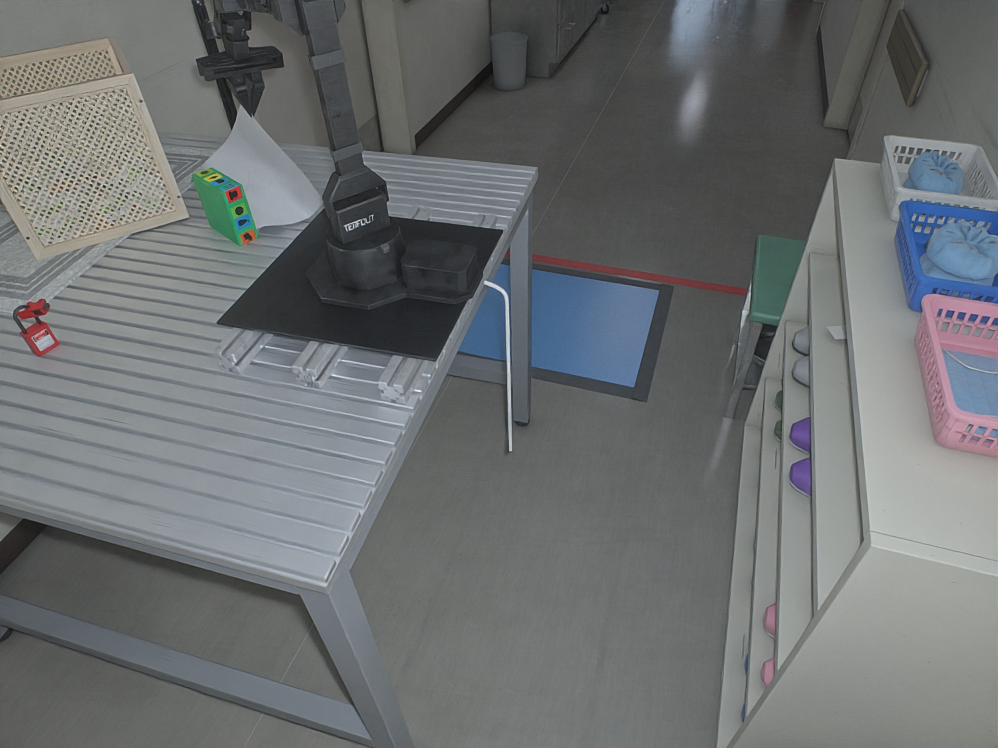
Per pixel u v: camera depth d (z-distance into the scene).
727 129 3.714
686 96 4.106
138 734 1.422
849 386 1.186
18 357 1.058
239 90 1.173
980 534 0.699
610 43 4.955
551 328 2.417
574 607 1.615
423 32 3.437
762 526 1.443
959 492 0.740
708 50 4.772
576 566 1.698
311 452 0.905
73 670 1.530
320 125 3.017
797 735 1.045
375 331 1.006
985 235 0.990
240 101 1.198
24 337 1.034
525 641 1.555
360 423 0.926
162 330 1.107
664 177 3.296
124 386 0.998
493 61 4.201
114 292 1.189
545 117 3.915
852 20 3.510
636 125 3.789
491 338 2.385
